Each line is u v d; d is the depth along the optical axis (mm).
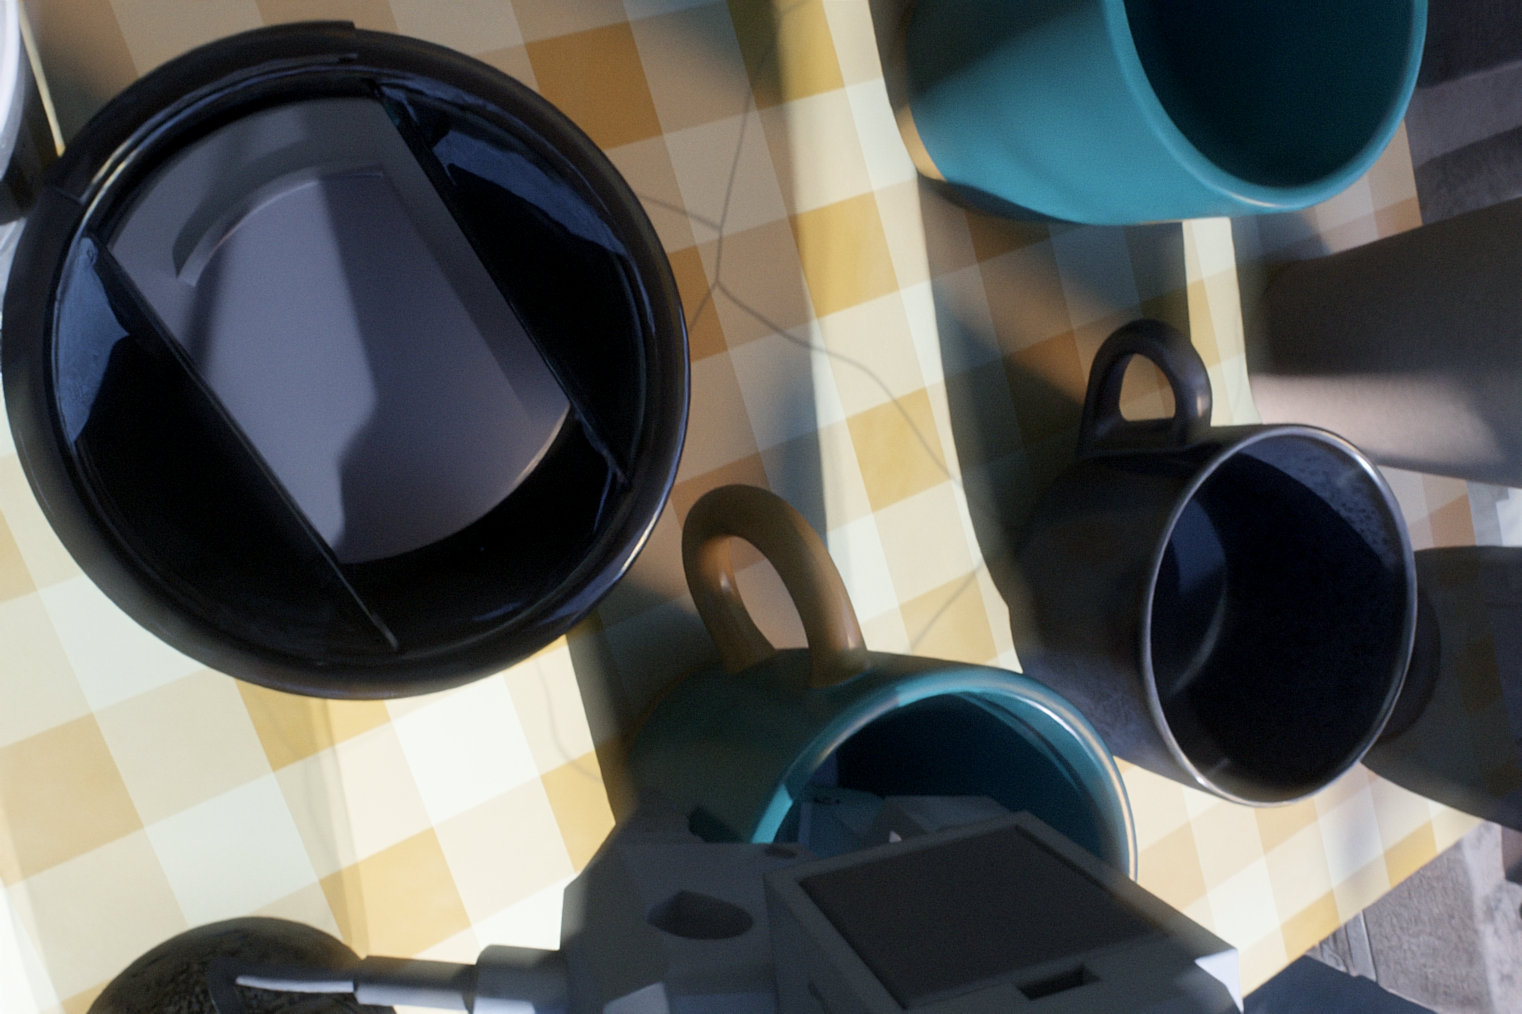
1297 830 385
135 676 236
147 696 238
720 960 129
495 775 269
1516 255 282
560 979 152
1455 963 531
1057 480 313
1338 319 328
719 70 281
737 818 202
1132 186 243
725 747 221
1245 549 341
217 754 244
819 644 212
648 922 142
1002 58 246
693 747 233
